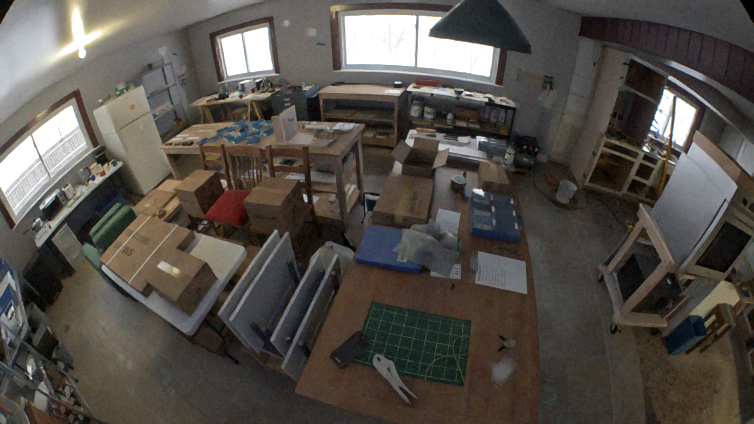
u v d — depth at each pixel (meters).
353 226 2.647
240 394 1.438
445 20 0.669
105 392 1.160
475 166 2.082
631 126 2.598
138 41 2.421
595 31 1.852
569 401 1.300
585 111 2.954
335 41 3.371
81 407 0.866
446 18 0.669
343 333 1.056
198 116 4.638
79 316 1.610
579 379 1.402
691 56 0.607
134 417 1.107
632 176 2.707
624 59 1.838
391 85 3.617
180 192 1.974
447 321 1.084
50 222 1.701
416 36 3.125
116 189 2.849
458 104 3.610
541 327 1.770
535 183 3.248
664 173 2.324
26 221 1.407
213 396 1.394
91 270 2.098
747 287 0.633
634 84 2.272
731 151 1.508
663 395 1.044
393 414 0.808
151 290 1.170
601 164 3.307
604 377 1.358
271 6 3.084
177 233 1.436
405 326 1.075
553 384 1.421
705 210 0.760
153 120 2.990
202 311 1.119
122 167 2.897
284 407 1.408
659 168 2.397
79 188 2.180
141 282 1.137
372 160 3.608
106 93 2.404
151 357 1.515
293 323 1.225
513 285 1.200
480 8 0.599
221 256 1.385
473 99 3.009
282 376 1.567
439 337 1.031
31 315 1.088
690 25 0.454
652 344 1.424
